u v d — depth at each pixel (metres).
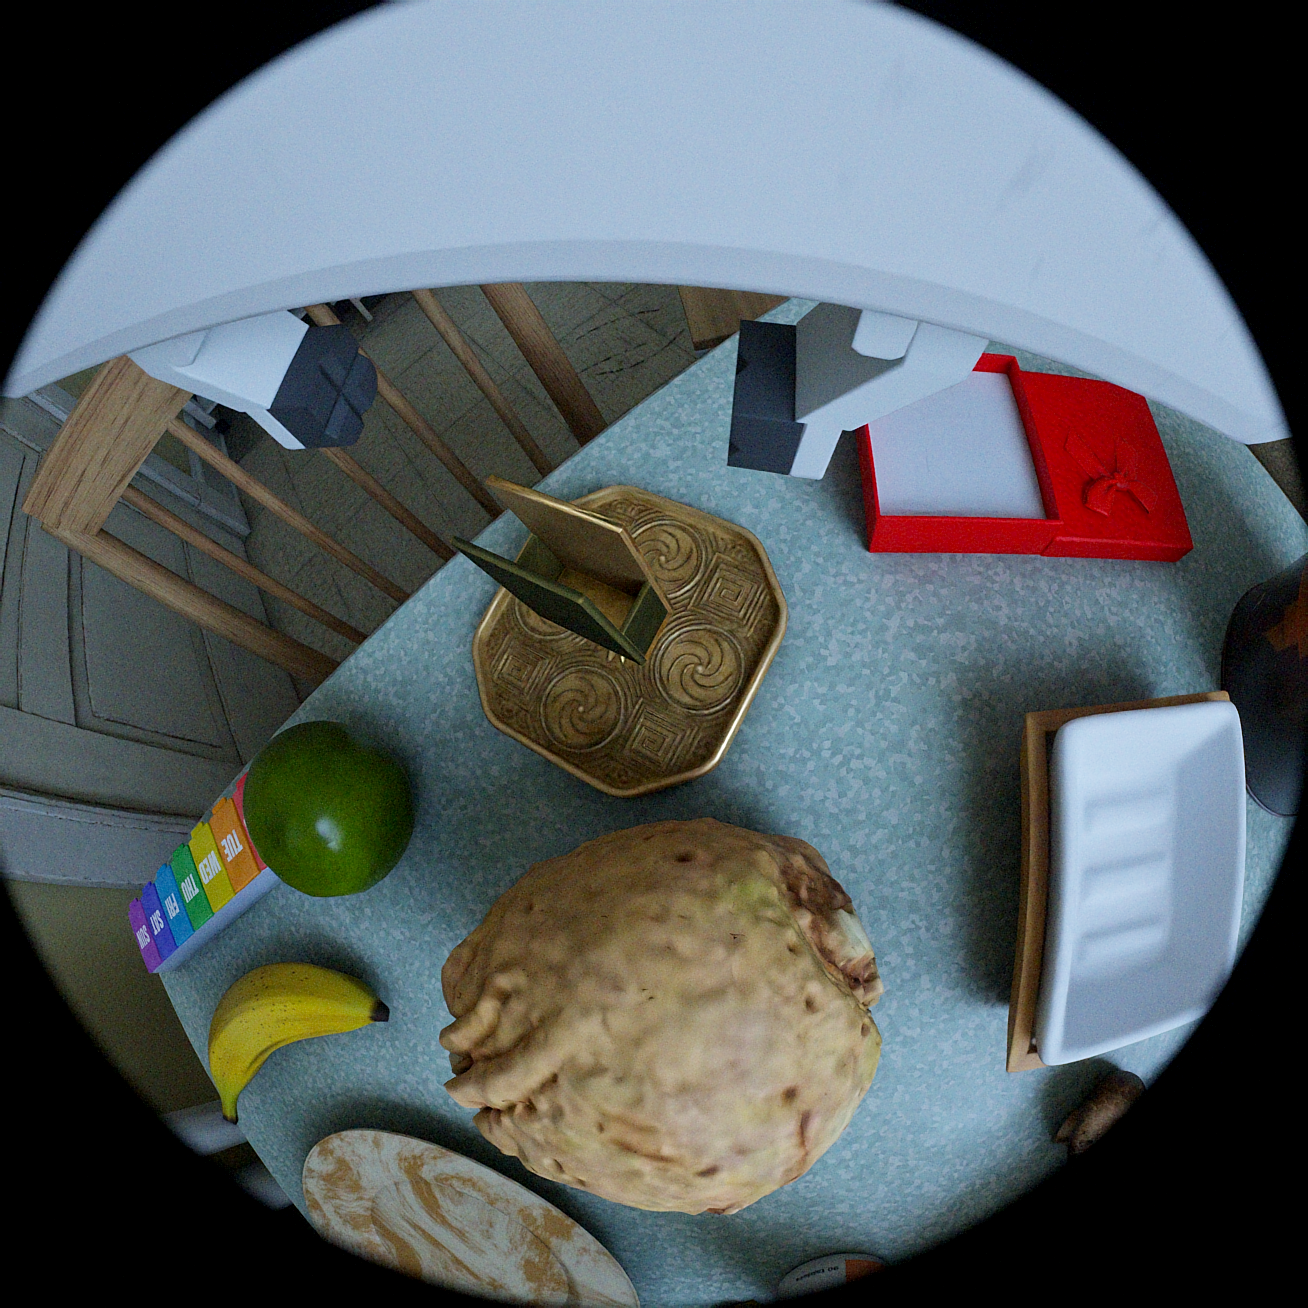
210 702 0.898
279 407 0.082
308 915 0.241
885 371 0.058
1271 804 0.138
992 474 0.203
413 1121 0.199
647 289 1.292
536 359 0.467
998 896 0.178
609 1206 0.170
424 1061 0.208
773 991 0.103
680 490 0.255
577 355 1.274
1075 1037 0.118
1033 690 0.196
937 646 0.210
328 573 1.276
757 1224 0.154
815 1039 0.101
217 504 1.299
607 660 0.233
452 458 0.498
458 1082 0.107
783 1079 0.095
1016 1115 0.144
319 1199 0.176
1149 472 0.186
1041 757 0.158
